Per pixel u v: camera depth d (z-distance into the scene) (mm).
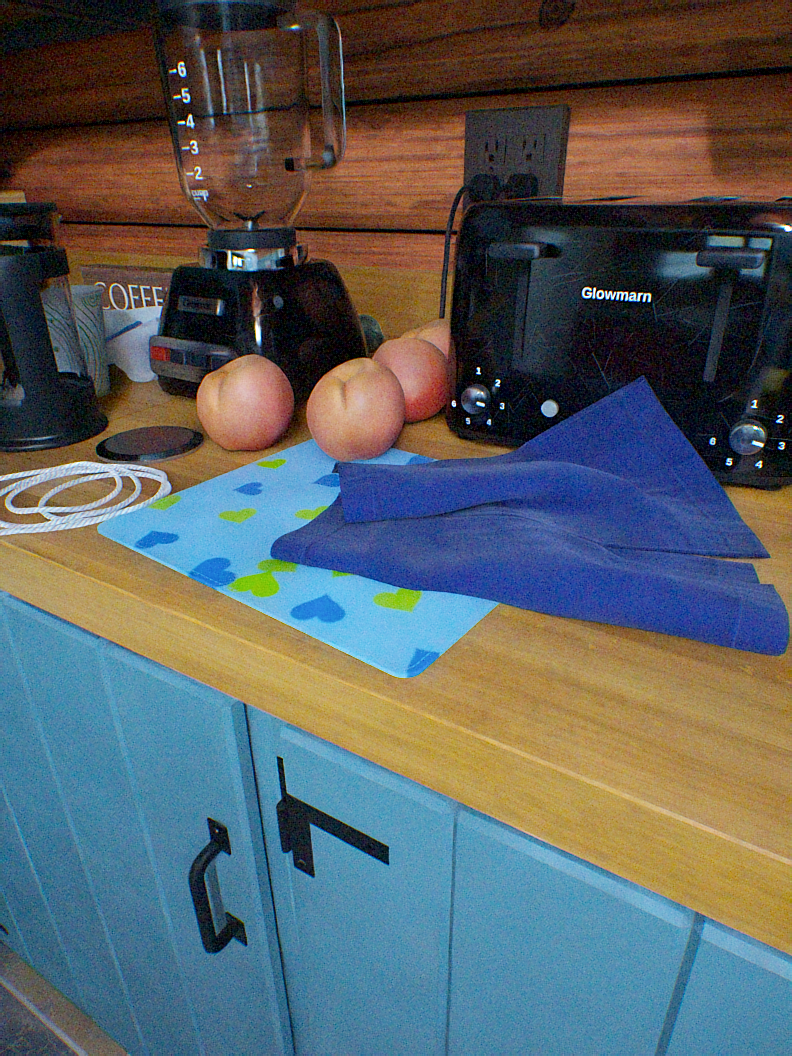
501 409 565
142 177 1104
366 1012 491
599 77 741
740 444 474
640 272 474
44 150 1210
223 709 433
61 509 480
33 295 559
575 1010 364
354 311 749
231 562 414
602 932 329
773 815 249
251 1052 647
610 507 460
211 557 419
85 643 495
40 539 451
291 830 443
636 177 746
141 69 1022
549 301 512
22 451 597
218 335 666
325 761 395
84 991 882
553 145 751
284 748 412
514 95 796
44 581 439
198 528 455
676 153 719
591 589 350
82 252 1223
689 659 330
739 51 666
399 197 897
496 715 298
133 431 625
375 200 918
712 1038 319
